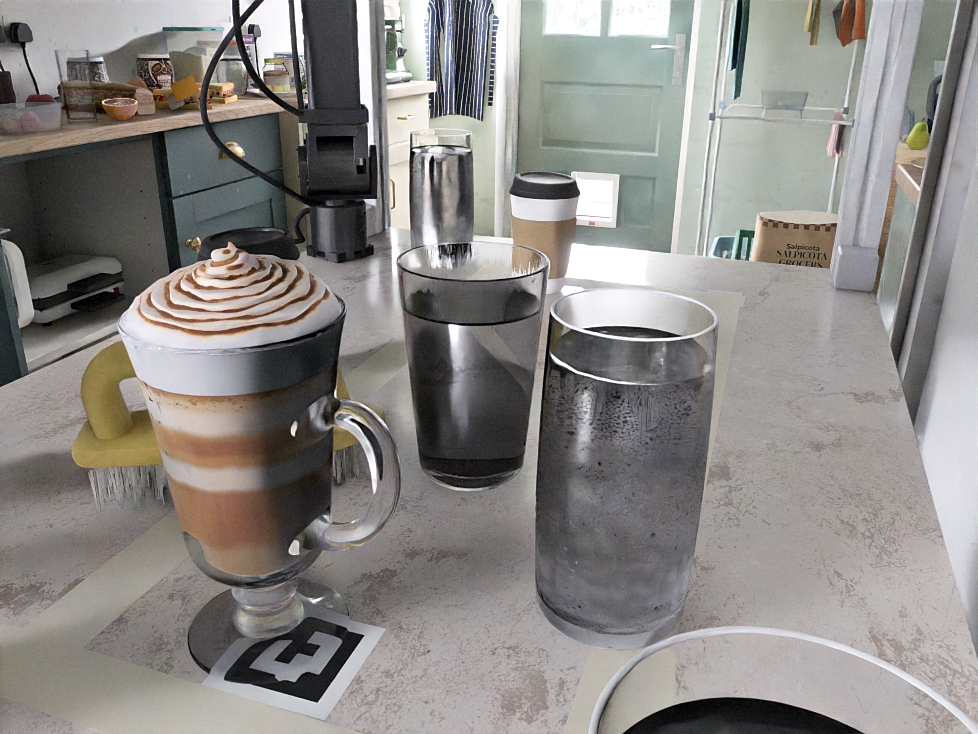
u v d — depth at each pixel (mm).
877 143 813
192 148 1999
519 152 4208
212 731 300
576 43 3931
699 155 3731
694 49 3716
